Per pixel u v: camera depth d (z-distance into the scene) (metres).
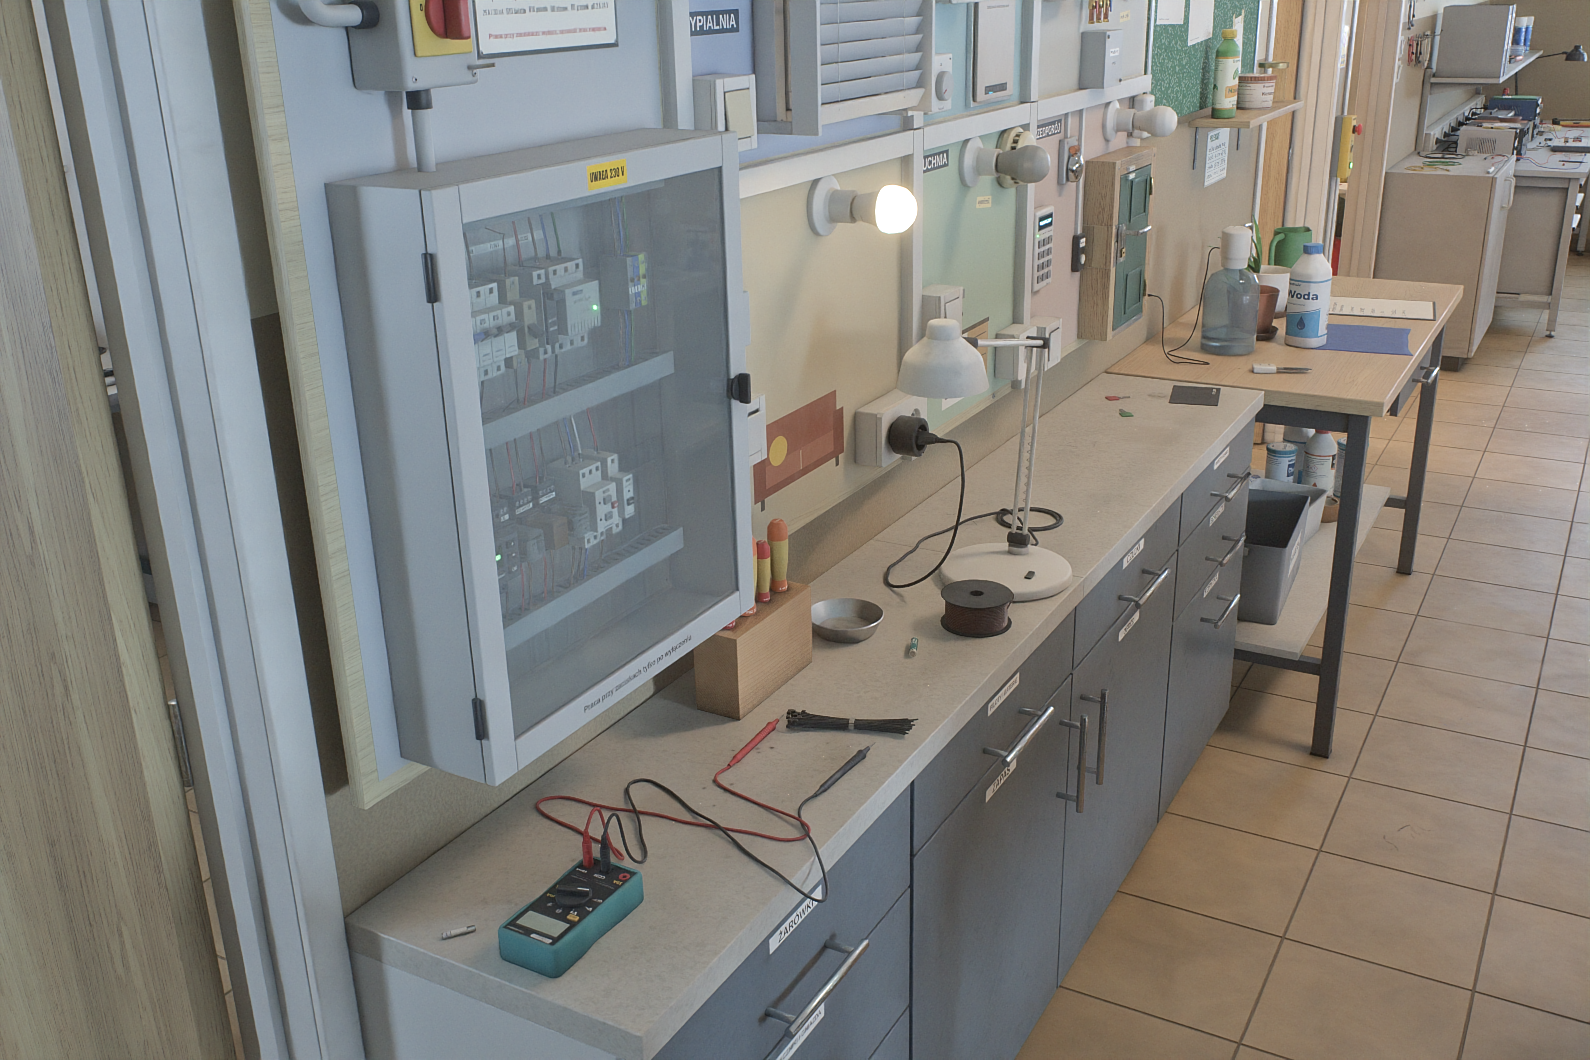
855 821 1.611
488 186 1.214
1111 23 2.834
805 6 1.679
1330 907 2.853
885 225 1.886
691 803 1.637
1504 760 3.357
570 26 1.450
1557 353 6.740
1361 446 3.120
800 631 1.918
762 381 1.888
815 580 2.225
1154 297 3.591
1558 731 3.476
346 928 1.451
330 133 1.211
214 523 1.268
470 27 1.205
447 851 1.558
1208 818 3.158
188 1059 1.496
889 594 2.169
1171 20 3.317
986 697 1.917
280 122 1.166
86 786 1.420
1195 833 3.105
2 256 1.218
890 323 2.190
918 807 1.801
